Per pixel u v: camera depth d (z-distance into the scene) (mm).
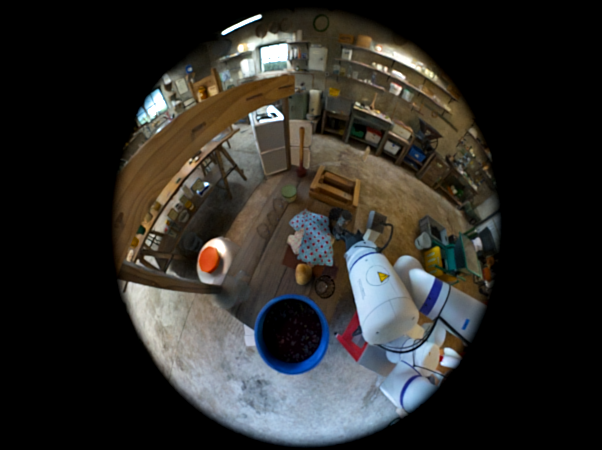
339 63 1456
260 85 261
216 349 780
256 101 286
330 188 686
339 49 1213
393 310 119
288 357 264
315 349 279
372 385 674
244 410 493
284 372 216
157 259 858
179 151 152
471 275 1133
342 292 1154
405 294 133
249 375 715
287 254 554
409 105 1486
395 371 304
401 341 434
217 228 1391
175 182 729
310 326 310
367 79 1520
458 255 818
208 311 948
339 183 693
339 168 2012
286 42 1199
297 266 485
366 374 747
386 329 114
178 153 152
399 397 181
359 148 2438
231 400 527
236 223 1440
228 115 227
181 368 542
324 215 662
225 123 232
